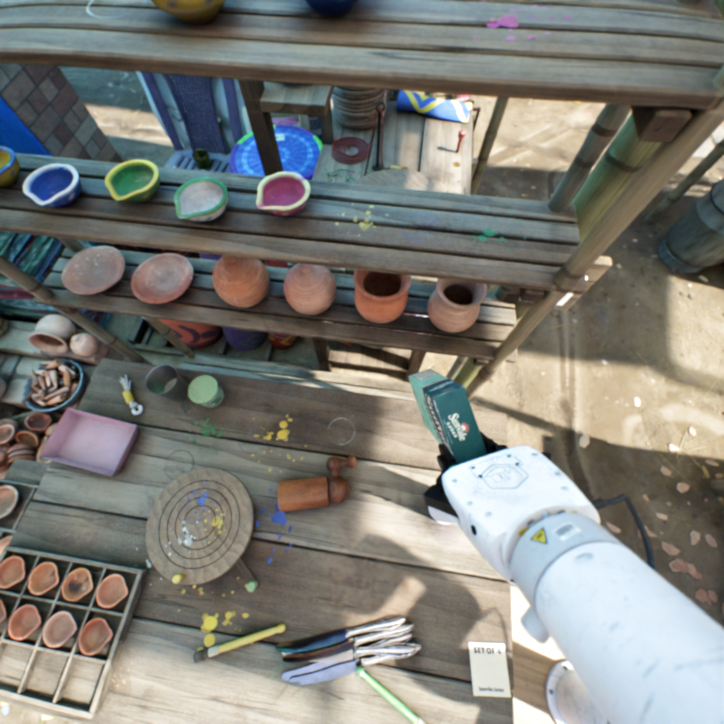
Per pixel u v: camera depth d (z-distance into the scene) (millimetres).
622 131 424
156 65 276
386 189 517
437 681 619
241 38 285
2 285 1463
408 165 1135
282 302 700
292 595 674
